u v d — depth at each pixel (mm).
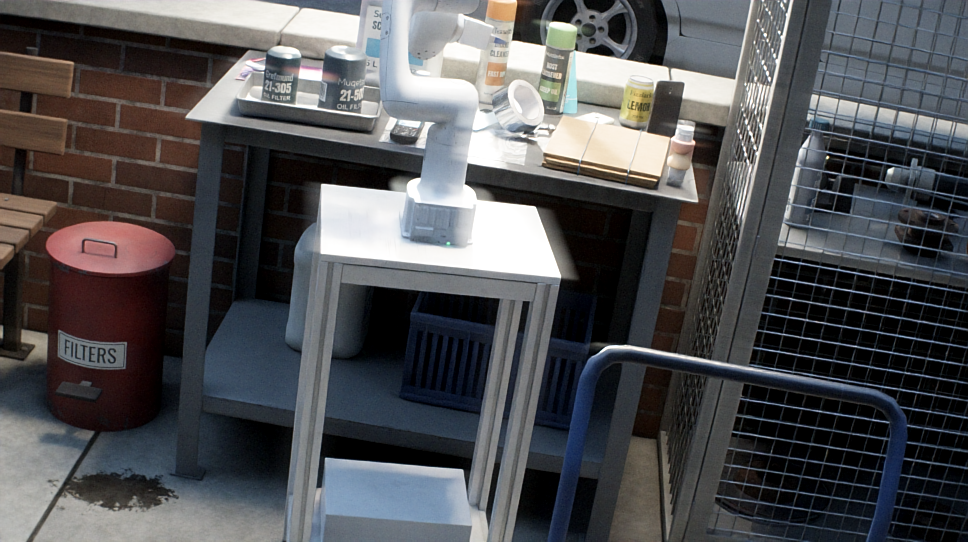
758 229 3045
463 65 3544
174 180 3727
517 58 3622
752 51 3469
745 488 3571
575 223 3703
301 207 3733
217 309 3855
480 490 3180
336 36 3560
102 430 3503
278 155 3685
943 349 3765
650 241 3091
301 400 3042
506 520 2853
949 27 6640
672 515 3470
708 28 6753
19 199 3577
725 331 3124
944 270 3048
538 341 2707
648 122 3376
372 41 3369
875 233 3260
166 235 3785
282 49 3128
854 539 3308
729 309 3104
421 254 2648
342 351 3551
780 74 2909
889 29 6666
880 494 2178
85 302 3372
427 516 2925
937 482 3811
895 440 2173
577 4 6762
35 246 3821
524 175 3059
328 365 2674
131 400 3506
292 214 3742
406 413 3371
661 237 3086
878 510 2175
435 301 3806
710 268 3549
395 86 2612
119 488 3286
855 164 3596
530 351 2706
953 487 3797
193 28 3549
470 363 3641
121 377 3464
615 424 3255
